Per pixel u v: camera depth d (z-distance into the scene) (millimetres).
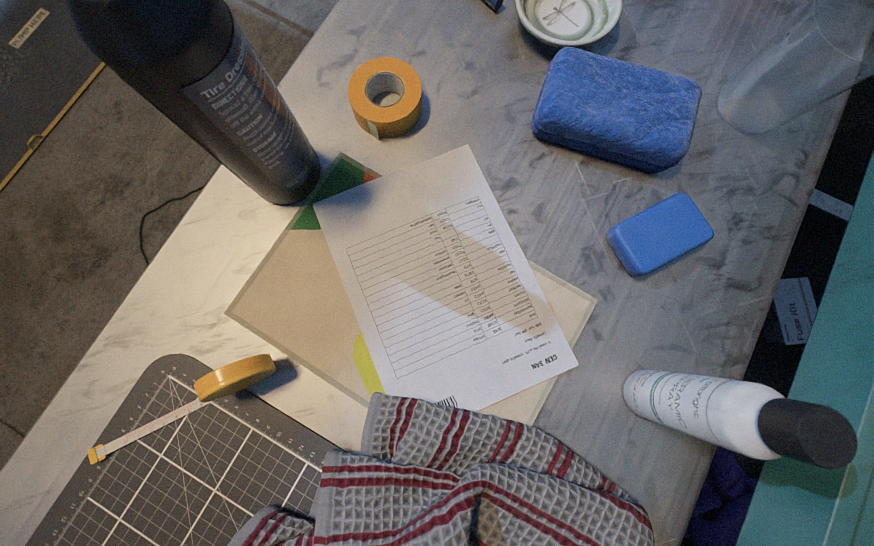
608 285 278
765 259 281
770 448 157
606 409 260
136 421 258
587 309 271
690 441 256
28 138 1300
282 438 255
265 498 248
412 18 326
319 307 273
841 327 221
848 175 664
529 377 261
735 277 278
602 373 265
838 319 225
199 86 160
